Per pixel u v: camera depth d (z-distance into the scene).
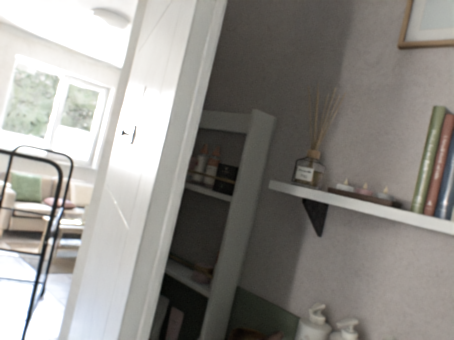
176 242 1.372
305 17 1.156
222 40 1.386
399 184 0.895
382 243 0.899
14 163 5.609
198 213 1.322
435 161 0.733
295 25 1.176
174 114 0.585
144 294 0.587
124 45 4.926
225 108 1.319
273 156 1.150
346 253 0.952
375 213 0.785
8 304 3.180
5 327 2.820
